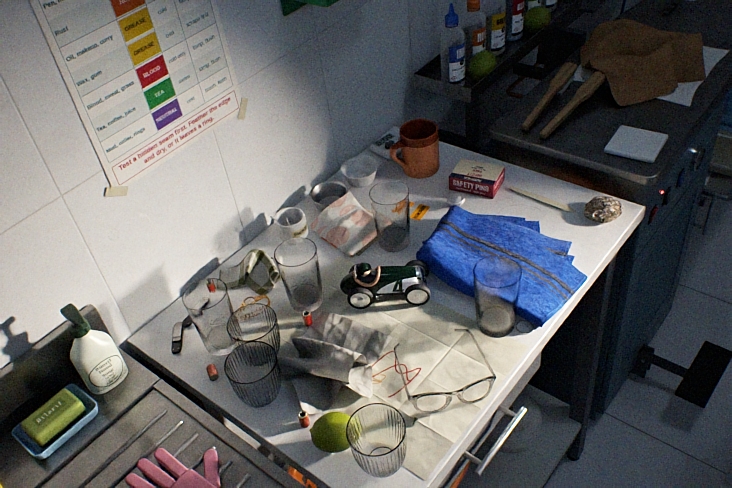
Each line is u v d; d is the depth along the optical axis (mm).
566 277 1235
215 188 1320
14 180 1010
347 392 1127
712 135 1725
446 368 1137
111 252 1188
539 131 1530
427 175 1521
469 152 1576
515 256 1263
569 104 1542
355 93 1544
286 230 1394
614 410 2051
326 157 1547
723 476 1862
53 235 1091
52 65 991
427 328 1205
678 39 1576
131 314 1273
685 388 1906
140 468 1043
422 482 996
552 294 1202
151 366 1362
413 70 1686
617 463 1928
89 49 1024
